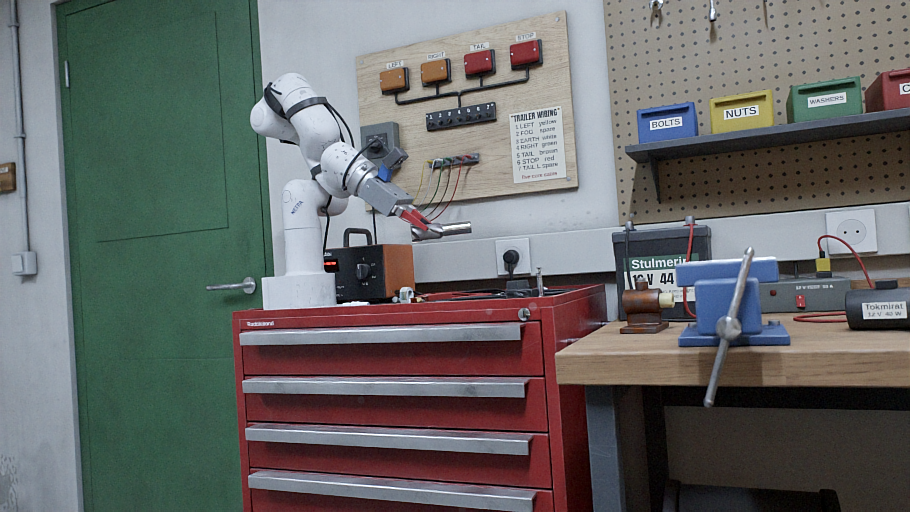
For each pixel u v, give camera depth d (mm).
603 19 1522
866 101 1274
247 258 1970
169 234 2096
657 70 1451
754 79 1374
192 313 2060
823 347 797
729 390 1360
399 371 1188
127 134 2162
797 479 1370
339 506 1242
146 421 2139
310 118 1349
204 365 2038
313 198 1396
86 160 2246
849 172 1306
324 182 1369
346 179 1313
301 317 1273
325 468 1254
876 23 1286
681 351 845
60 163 2278
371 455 1213
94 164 2226
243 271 1977
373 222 1740
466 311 1135
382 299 1490
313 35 1845
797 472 1369
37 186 2318
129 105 2158
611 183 1518
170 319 2097
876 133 1277
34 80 2319
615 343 967
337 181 1331
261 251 1949
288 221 1385
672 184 1441
